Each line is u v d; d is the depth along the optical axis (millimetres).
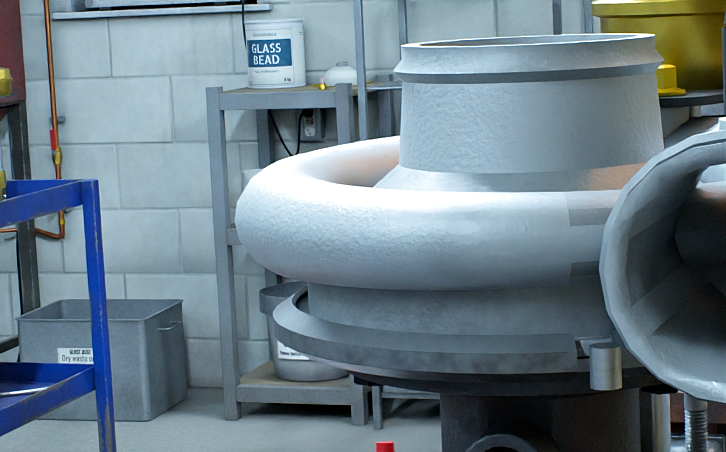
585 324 478
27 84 5828
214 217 5245
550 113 500
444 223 466
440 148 511
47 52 5749
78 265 5862
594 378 459
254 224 510
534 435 511
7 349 5674
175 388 5541
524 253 461
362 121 5022
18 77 5693
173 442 5100
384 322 495
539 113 500
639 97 512
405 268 470
